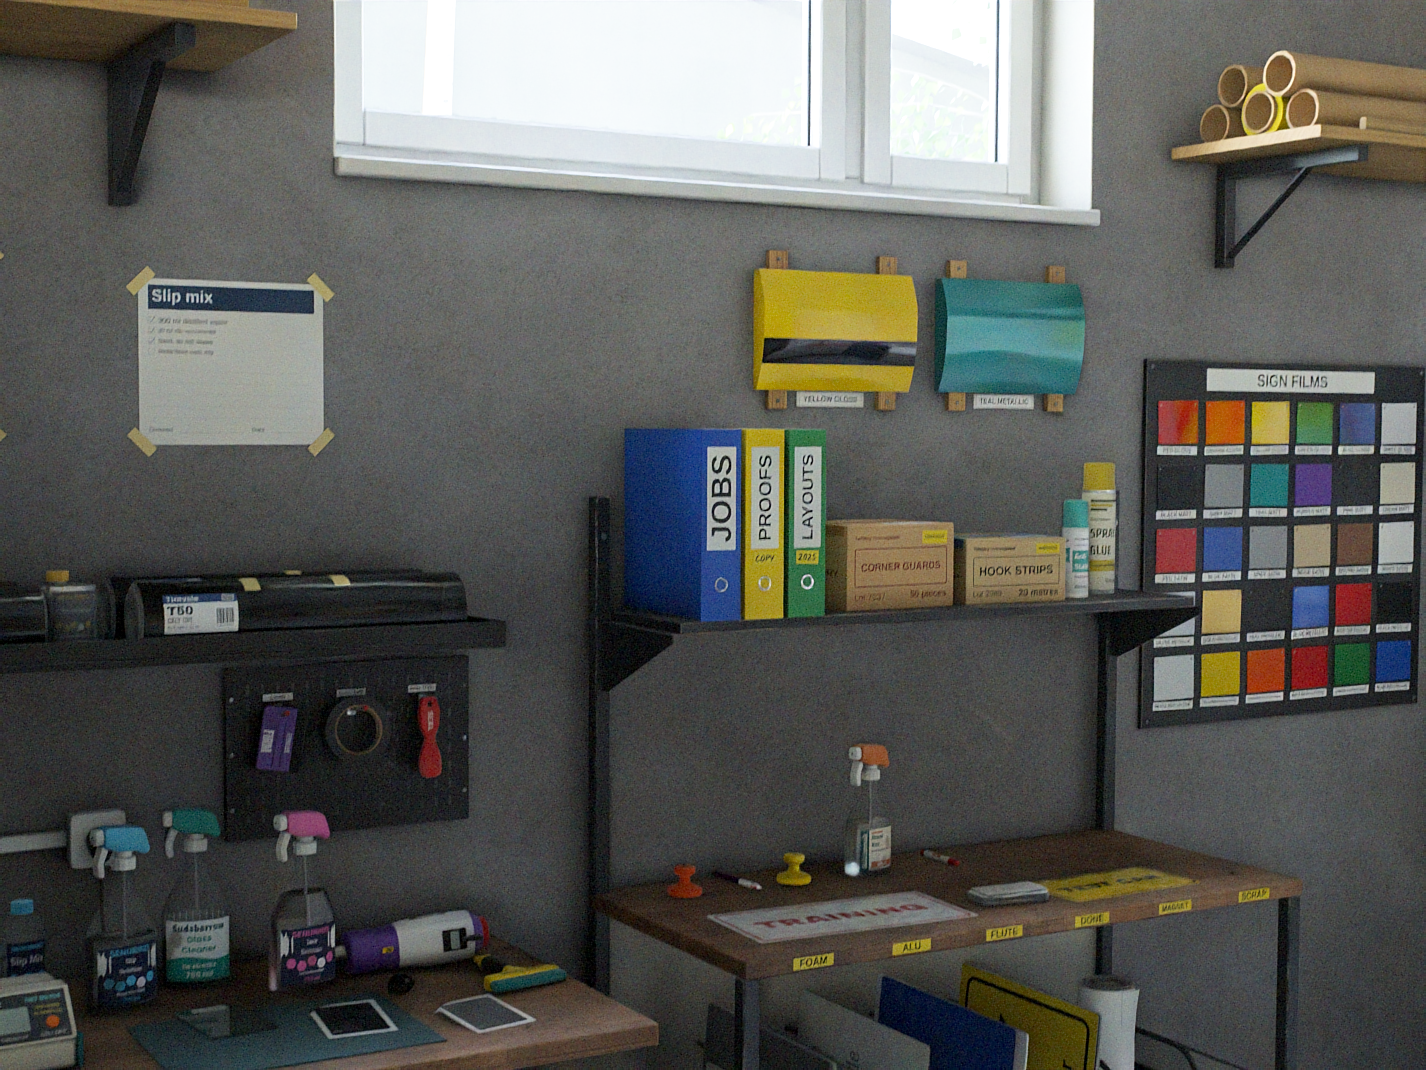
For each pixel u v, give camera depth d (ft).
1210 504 14.129
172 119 10.480
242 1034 9.441
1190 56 13.900
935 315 12.922
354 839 11.168
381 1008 9.873
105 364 10.372
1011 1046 11.522
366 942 10.443
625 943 11.925
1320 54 14.508
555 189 11.553
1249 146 13.176
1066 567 12.751
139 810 10.570
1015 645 13.395
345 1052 9.180
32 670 9.501
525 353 11.535
